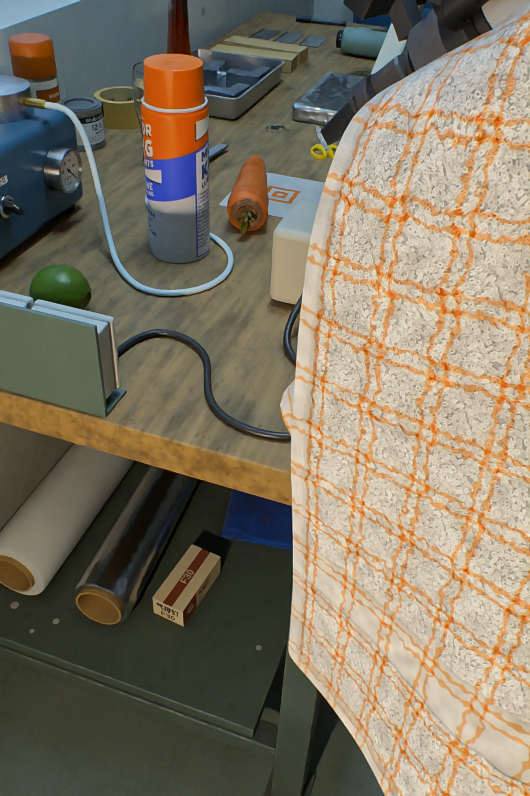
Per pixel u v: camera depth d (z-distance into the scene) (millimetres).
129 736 1320
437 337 226
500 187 194
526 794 266
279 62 1626
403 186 216
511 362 214
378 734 323
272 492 719
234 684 1207
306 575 343
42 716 1342
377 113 228
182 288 947
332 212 244
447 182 204
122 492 1527
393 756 313
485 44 195
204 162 929
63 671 1241
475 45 200
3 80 988
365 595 308
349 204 236
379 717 321
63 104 1262
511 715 259
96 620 1274
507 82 185
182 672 1220
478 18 714
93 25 1415
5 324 714
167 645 1257
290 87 1623
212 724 1179
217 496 1529
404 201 217
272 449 720
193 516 1484
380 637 308
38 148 970
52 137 994
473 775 275
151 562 1314
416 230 216
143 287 931
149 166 925
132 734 1323
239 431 738
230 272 983
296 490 316
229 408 765
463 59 201
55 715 1344
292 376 812
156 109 872
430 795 292
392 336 238
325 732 1340
